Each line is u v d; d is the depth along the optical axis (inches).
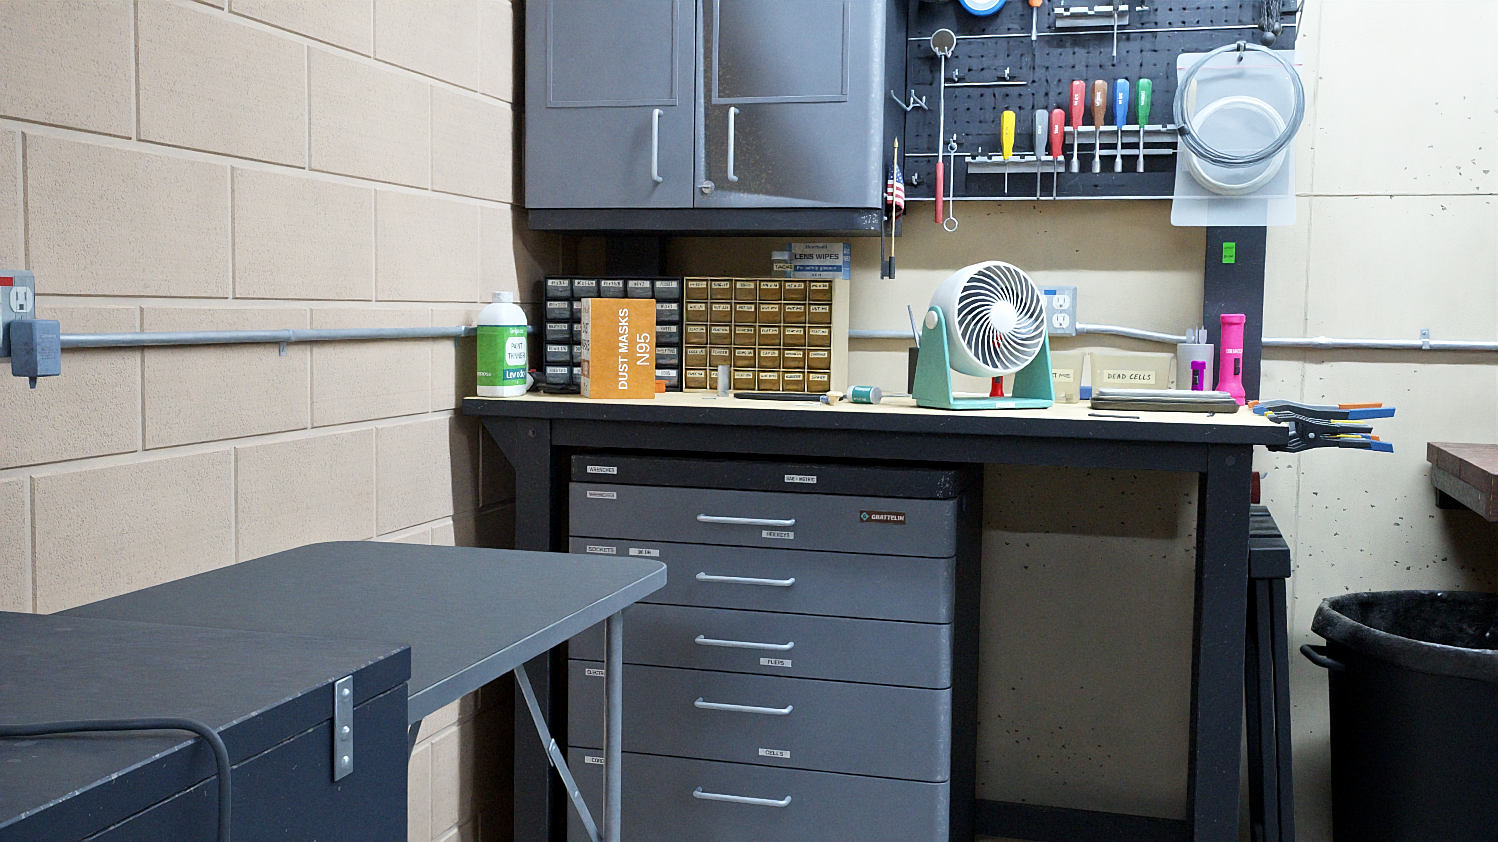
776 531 106.40
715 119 115.36
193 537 82.58
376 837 45.10
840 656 105.80
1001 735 127.53
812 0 112.70
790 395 112.90
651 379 112.22
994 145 121.13
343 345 96.90
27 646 45.56
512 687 124.50
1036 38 119.67
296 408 91.90
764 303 121.34
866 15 111.69
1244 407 113.27
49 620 49.23
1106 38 118.24
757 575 107.02
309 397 93.55
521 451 111.27
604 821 84.53
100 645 45.81
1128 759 124.82
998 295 105.75
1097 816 121.92
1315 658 103.66
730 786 108.70
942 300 105.76
